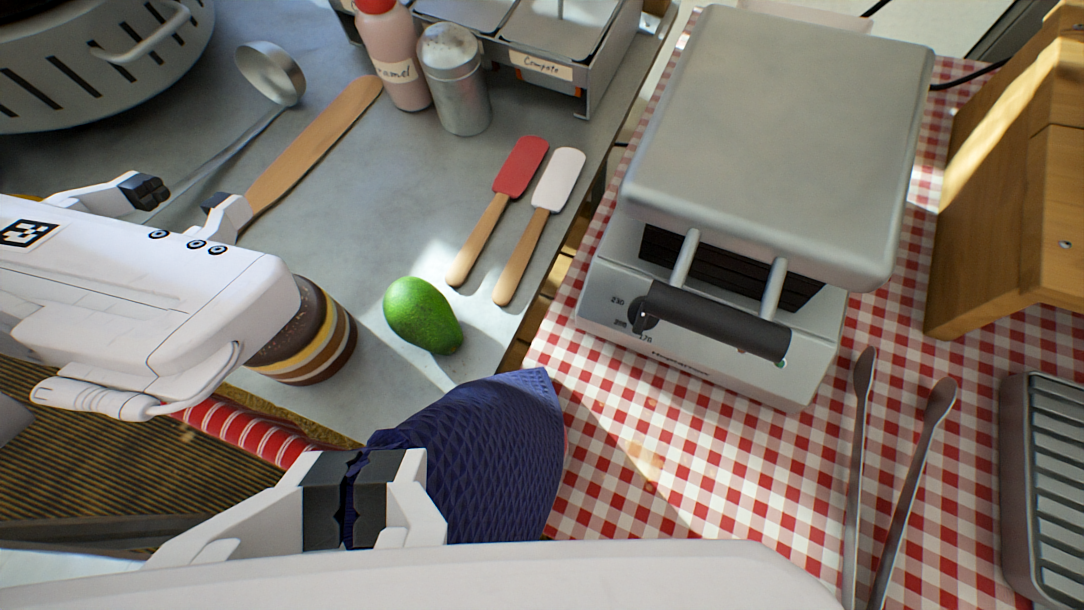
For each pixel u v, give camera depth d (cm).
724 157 35.1
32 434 121.1
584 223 121.1
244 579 8.6
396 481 12.5
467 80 54.1
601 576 8.9
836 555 40.0
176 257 26.5
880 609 37.1
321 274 52.5
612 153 126.0
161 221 55.8
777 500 41.7
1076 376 46.3
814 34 40.6
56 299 24.6
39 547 57.4
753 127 36.3
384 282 51.9
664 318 31.8
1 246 26.1
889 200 33.1
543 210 54.6
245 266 26.4
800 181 34.0
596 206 112.1
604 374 46.8
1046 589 39.0
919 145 58.7
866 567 39.7
